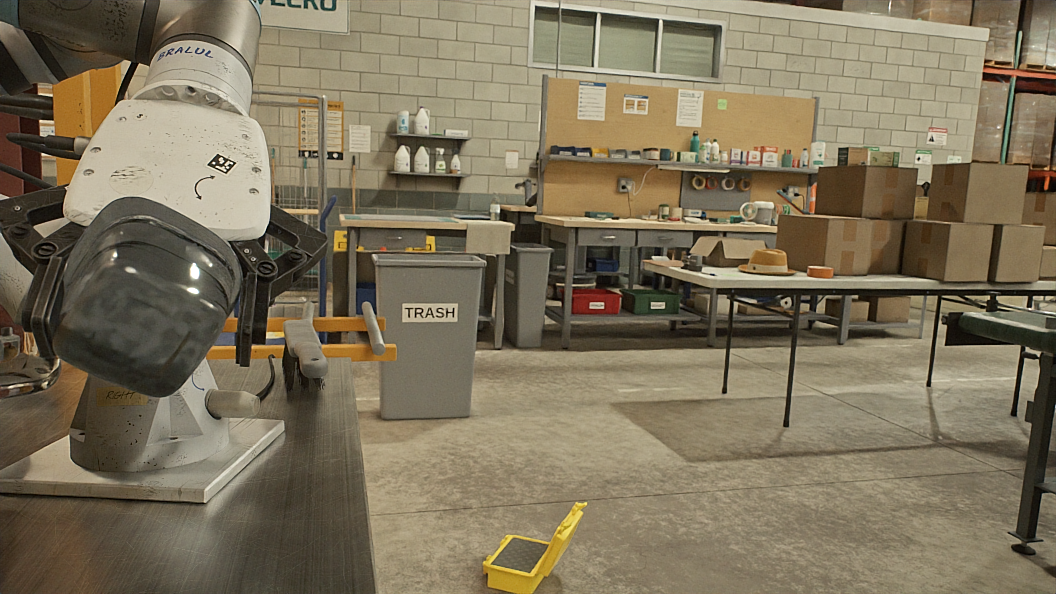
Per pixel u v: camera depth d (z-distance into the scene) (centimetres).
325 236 43.4
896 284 358.1
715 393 420.0
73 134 132.7
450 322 346.5
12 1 45.4
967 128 987.3
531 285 511.0
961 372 499.1
